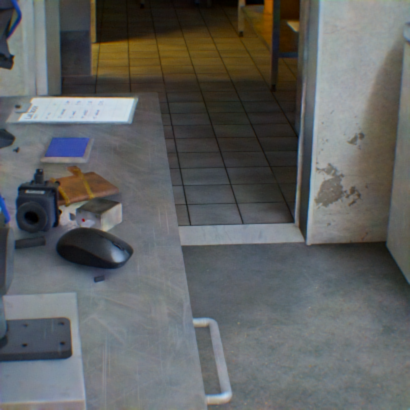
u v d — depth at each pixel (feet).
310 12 9.969
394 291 9.574
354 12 9.588
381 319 9.021
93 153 4.976
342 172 10.335
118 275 3.649
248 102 15.986
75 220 4.137
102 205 4.066
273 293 9.533
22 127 5.393
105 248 3.691
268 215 11.422
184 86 16.897
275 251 10.469
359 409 7.577
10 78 9.529
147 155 4.954
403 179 9.583
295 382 7.980
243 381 7.994
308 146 10.361
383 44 9.762
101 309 3.389
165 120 14.961
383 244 10.663
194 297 9.435
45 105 5.776
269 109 15.618
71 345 2.988
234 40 20.596
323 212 10.516
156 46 19.940
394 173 9.911
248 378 8.040
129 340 3.188
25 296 3.358
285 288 9.637
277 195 12.034
